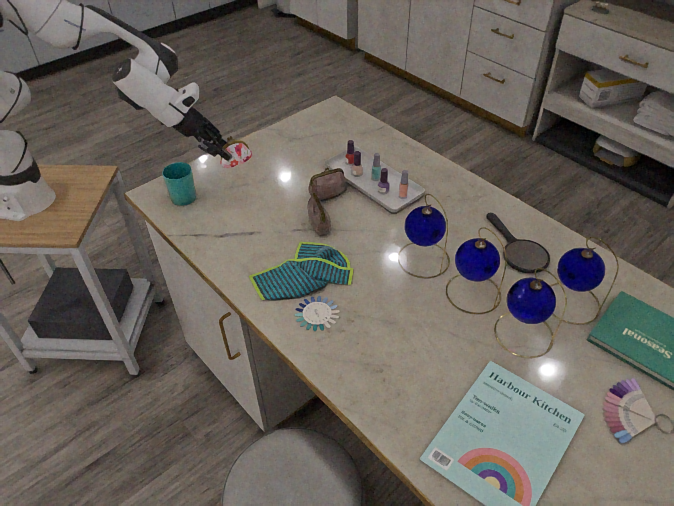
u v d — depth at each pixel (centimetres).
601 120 280.2
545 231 151.2
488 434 110.2
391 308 133.3
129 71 136.6
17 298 240.0
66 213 172.4
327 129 186.8
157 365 215.6
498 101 314.0
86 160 309.4
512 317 131.0
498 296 135.5
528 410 113.7
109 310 185.4
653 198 279.2
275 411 183.4
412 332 128.4
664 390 117.0
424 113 338.7
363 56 391.1
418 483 104.2
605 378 119.3
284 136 184.2
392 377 120.1
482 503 101.1
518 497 101.5
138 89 138.4
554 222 153.7
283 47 402.2
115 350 202.5
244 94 356.8
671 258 252.1
